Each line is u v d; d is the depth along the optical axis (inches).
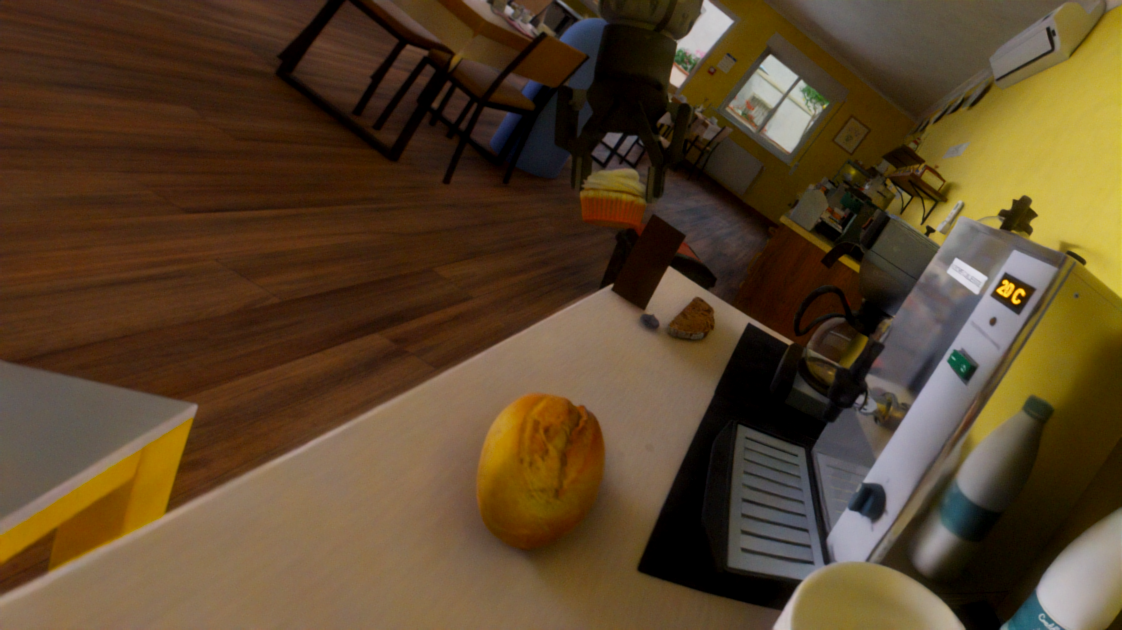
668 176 137.00
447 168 33.96
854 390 14.93
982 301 16.35
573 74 54.67
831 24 172.24
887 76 198.28
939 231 62.89
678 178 146.17
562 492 6.25
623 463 10.31
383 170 22.91
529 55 38.49
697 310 24.50
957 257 20.11
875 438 15.84
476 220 34.07
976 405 13.28
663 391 15.61
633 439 11.66
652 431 12.89
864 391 15.42
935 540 13.03
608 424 11.15
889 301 27.40
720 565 9.10
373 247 17.77
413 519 3.49
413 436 4.55
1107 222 32.95
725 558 9.42
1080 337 15.33
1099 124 45.22
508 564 4.62
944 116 153.94
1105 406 17.08
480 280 28.98
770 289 57.28
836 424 18.94
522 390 8.71
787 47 196.54
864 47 177.34
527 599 4.40
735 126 188.51
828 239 67.26
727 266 108.88
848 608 8.63
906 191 98.35
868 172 198.36
